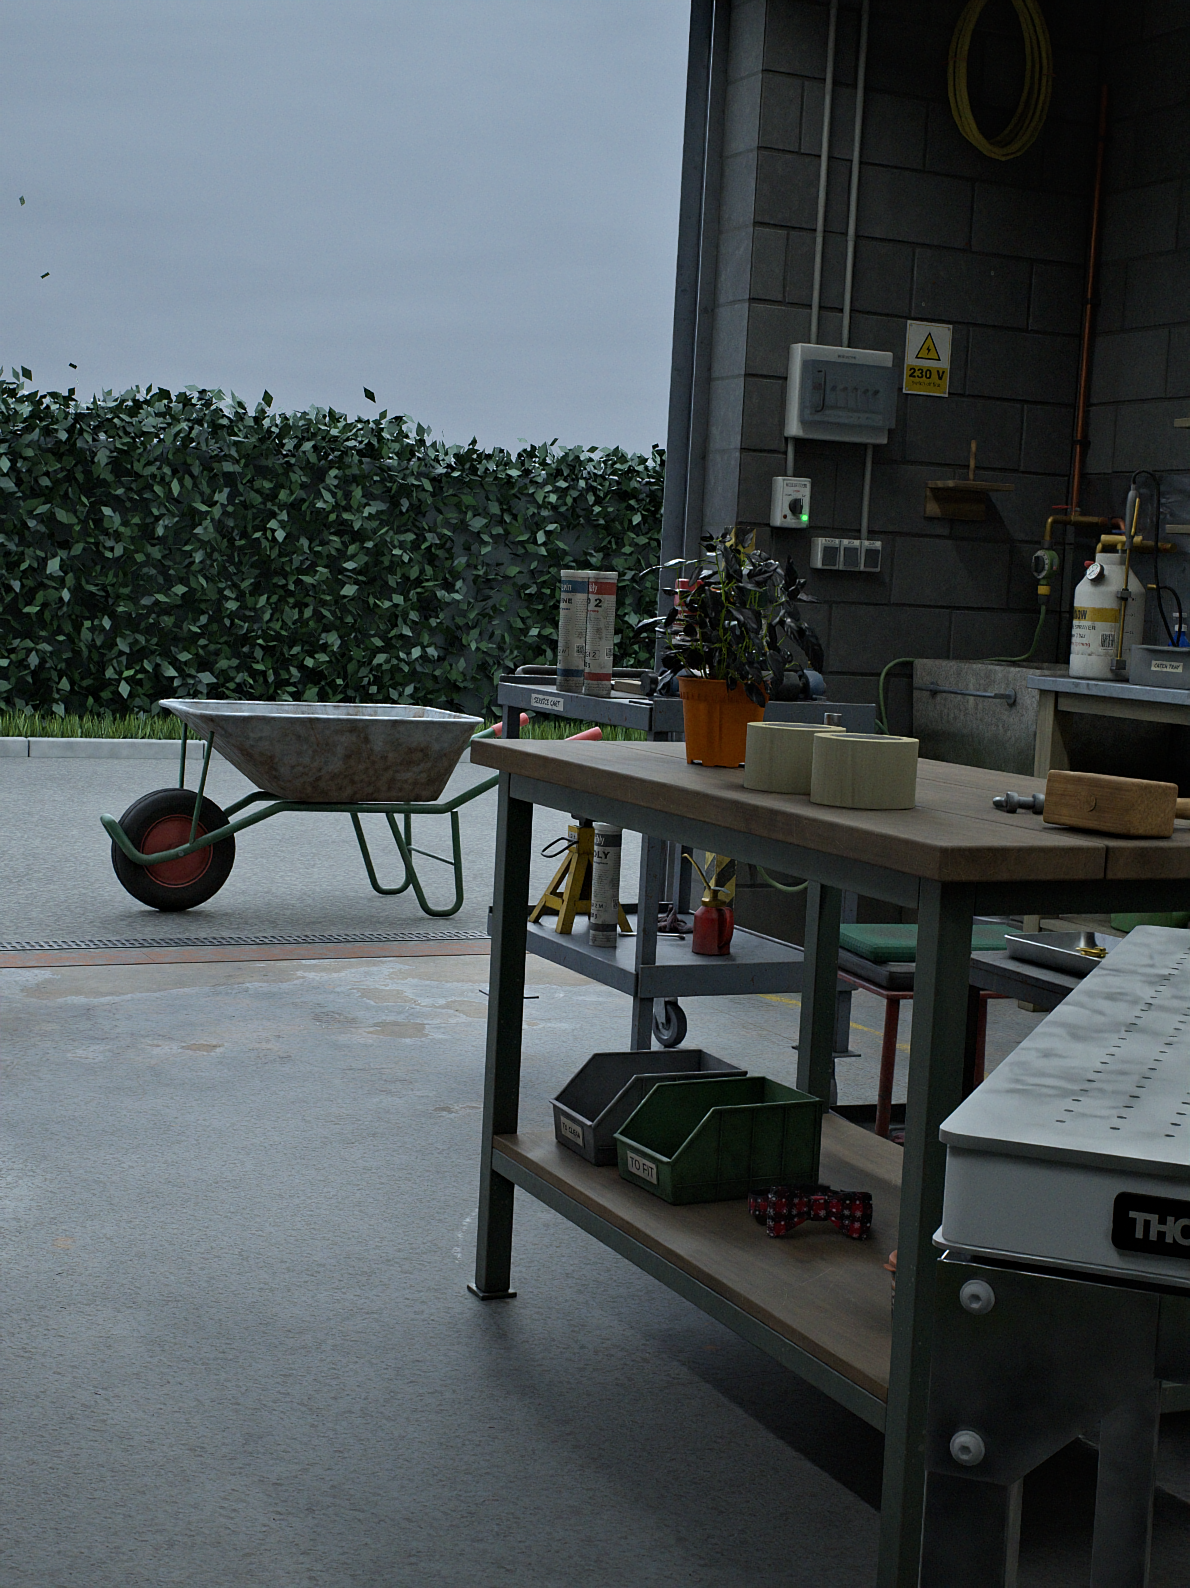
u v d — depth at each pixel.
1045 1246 1.017
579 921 4.830
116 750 11.523
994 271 6.378
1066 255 6.477
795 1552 2.427
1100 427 6.443
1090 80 6.446
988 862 2.148
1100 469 6.440
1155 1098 1.118
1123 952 1.586
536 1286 3.285
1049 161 6.417
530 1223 3.602
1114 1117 1.072
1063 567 6.600
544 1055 4.872
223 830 6.565
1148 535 6.239
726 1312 2.566
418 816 9.522
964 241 6.326
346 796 6.622
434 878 7.619
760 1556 2.413
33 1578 2.278
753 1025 5.326
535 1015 5.311
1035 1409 1.024
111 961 5.721
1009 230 6.386
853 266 6.183
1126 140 6.349
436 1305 3.177
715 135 6.186
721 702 2.893
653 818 2.740
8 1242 3.370
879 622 6.342
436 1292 3.234
